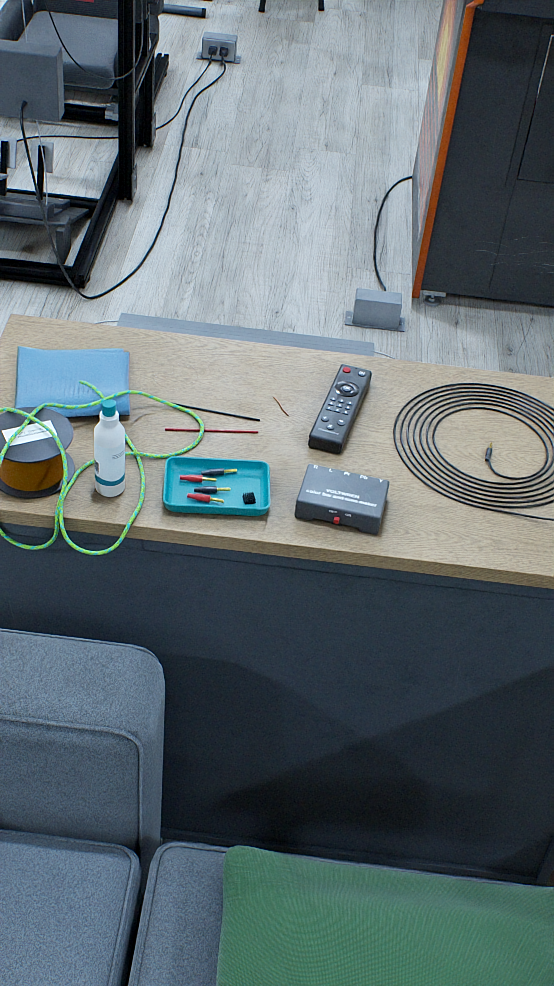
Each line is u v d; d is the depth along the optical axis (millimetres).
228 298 3141
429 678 1574
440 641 1523
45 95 2758
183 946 1384
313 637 1540
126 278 3160
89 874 1451
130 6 3078
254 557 1439
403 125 3989
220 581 1485
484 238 3018
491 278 3094
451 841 1827
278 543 1420
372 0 4811
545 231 2990
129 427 1554
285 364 1684
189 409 1592
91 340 1688
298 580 1471
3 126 3752
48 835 1501
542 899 1405
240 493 1474
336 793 1769
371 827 1821
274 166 3702
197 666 1600
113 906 1428
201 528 1427
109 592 1517
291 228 3433
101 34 3846
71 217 3162
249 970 1298
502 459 1568
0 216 3050
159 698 1454
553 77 2725
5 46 2710
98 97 3959
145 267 3219
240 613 1521
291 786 1767
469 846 1832
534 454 1581
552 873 1967
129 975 1502
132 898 1448
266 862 1413
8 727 1391
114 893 1440
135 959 1380
